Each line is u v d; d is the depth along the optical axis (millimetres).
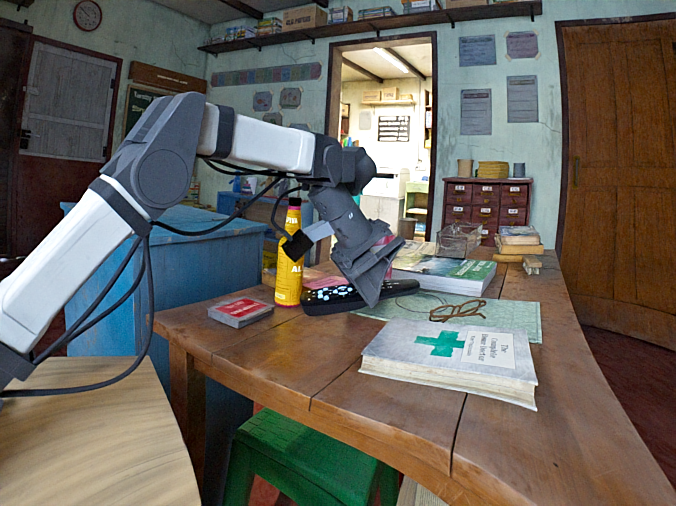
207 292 754
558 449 280
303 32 3213
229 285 810
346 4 3235
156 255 659
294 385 404
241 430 616
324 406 362
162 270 666
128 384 387
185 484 256
